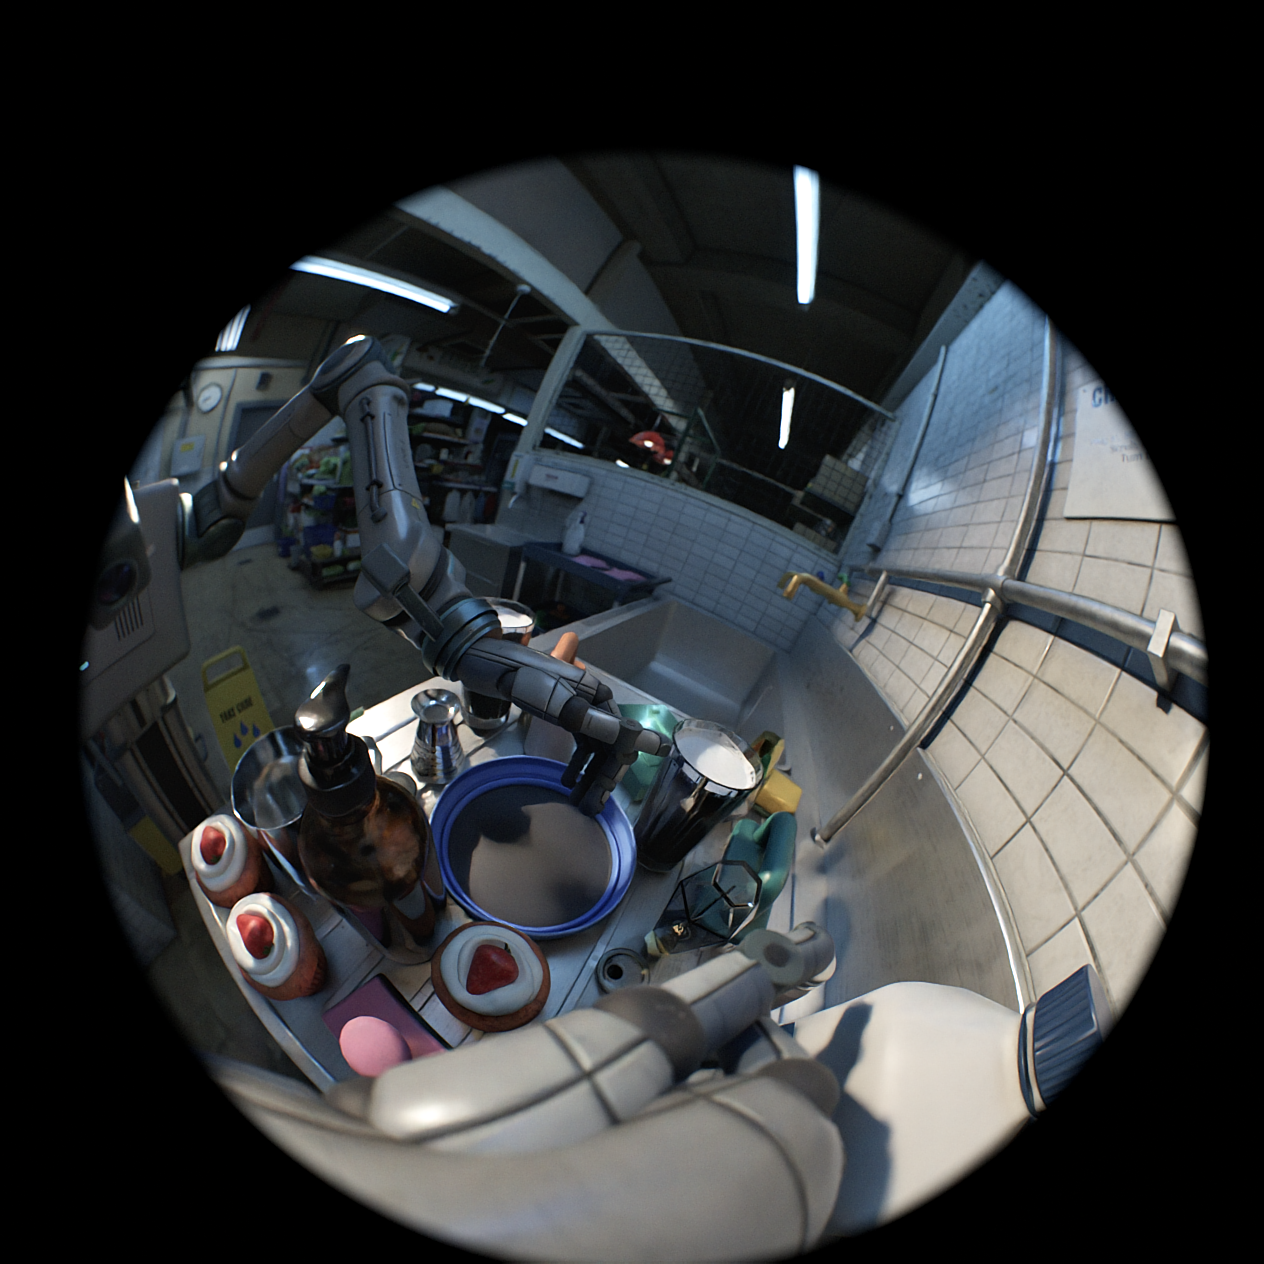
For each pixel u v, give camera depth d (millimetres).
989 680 238
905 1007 57
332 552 1929
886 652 531
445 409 2629
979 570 286
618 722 202
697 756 272
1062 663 129
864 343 1051
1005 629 222
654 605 1136
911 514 570
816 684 815
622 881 269
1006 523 219
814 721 711
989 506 258
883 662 530
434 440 2902
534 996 141
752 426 3768
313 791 77
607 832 317
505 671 202
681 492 1229
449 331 1377
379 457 161
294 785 173
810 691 840
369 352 119
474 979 126
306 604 1683
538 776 339
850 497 1088
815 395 2279
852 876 317
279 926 84
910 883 223
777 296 833
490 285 992
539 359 2383
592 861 290
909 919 197
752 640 1307
